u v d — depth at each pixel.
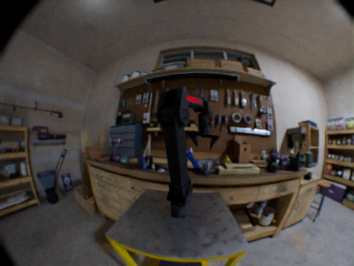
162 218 0.325
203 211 0.385
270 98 1.045
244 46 1.026
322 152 0.845
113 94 1.420
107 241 0.527
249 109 1.117
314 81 0.717
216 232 0.249
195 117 1.219
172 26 0.827
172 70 1.025
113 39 0.759
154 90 1.271
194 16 0.608
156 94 1.227
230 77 1.003
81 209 0.779
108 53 1.072
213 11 0.469
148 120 1.253
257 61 1.030
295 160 0.522
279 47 0.690
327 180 0.636
